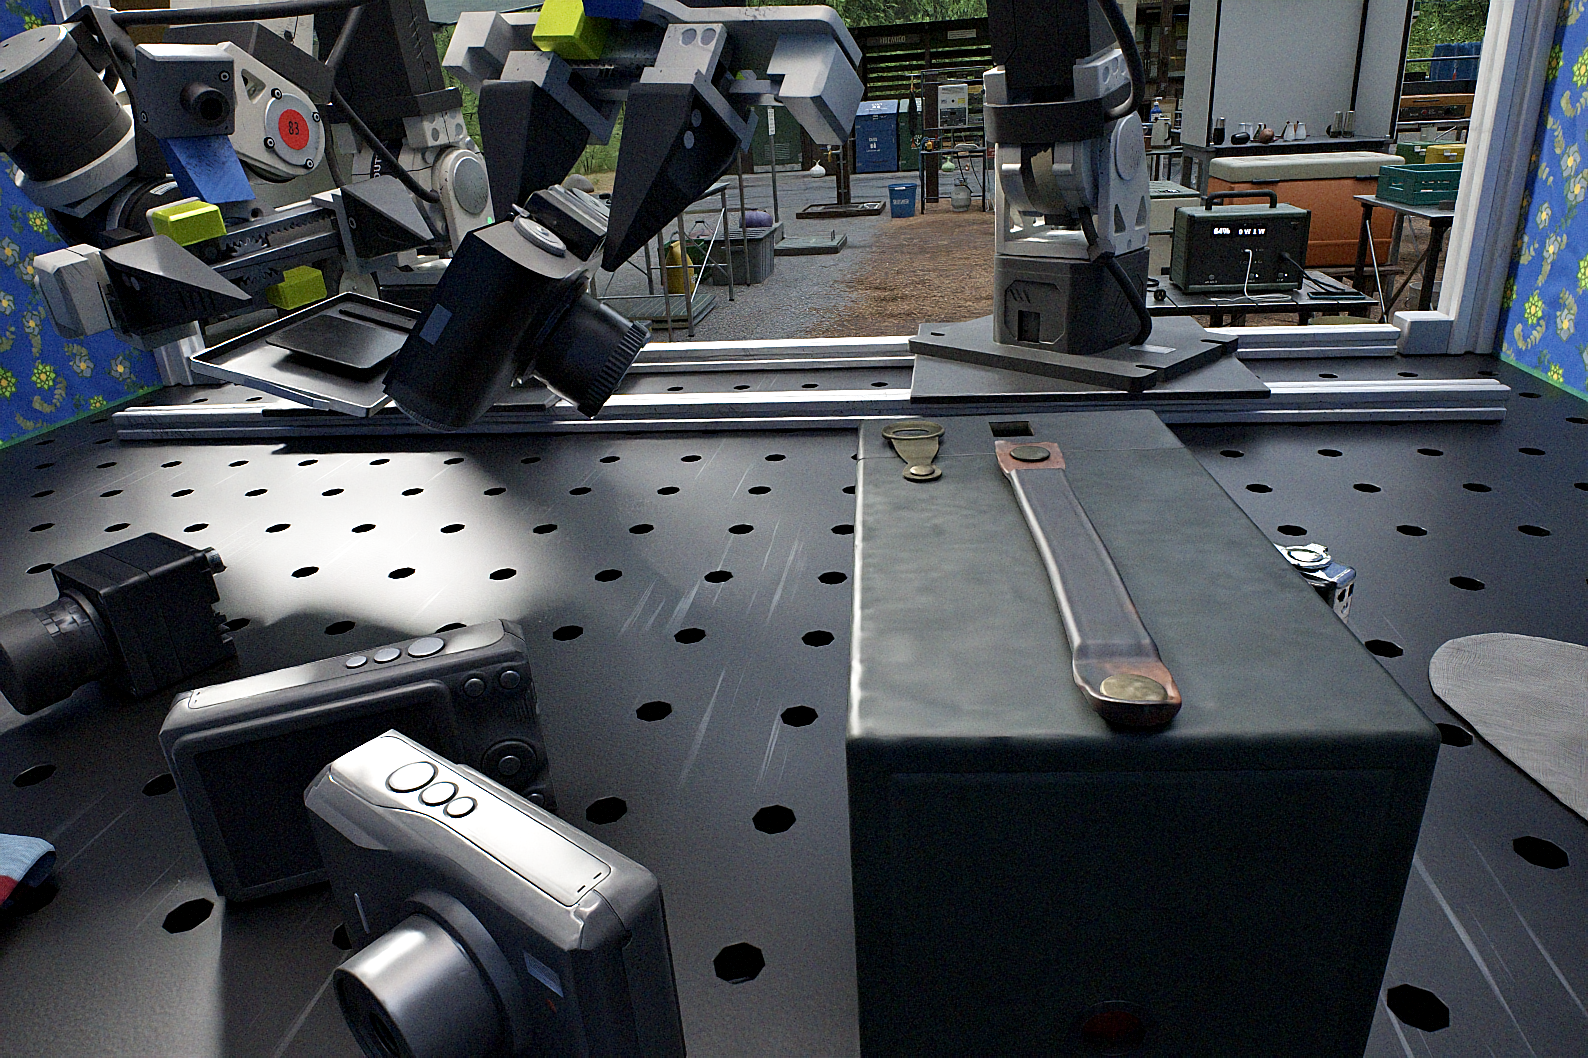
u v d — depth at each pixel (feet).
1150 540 0.607
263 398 2.623
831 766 1.007
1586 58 1.899
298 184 16.553
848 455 1.890
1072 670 0.468
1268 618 0.510
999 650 0.499
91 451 2.261
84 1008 0.772
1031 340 2.108
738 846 0.906
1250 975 0.473
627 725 1.098
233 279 1.472
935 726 0.442
